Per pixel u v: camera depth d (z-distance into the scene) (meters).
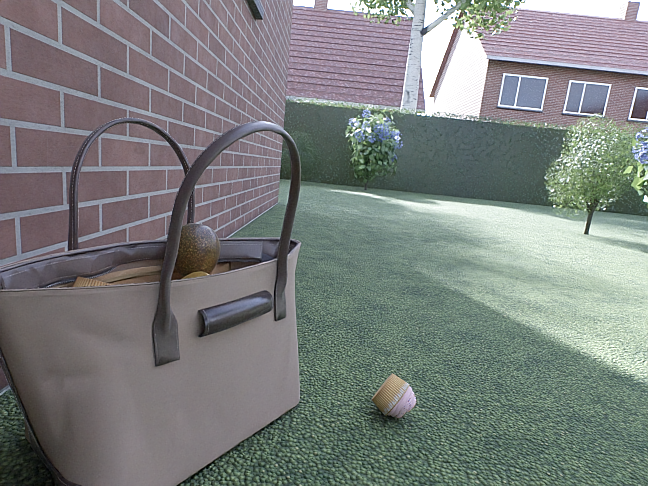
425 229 2.920
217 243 0.617
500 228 3.476
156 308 0.432
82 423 0.397
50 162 0.656
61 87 0.664
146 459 0.430
